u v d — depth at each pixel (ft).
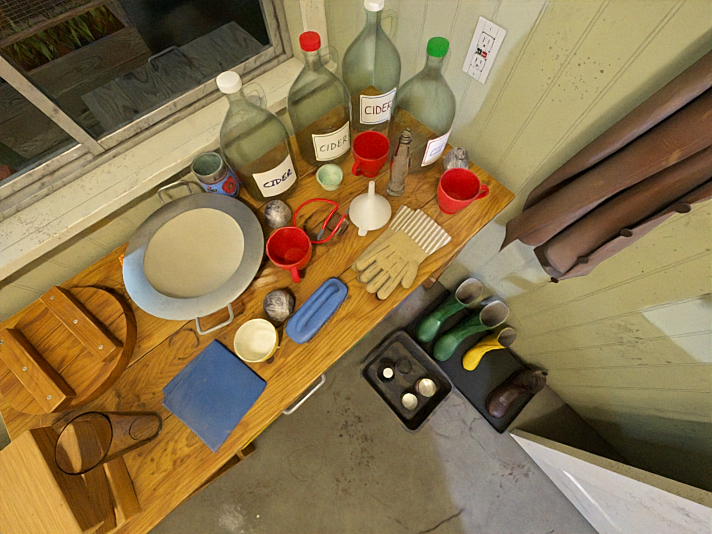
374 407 4.530
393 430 4.411
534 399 4.545
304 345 2.148
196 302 2.035
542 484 4.141
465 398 4.501
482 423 4.432
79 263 2.406
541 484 4.142
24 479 1.489
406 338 4.491
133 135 2.245
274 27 2.369
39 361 1.970
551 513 4.019
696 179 1.299
